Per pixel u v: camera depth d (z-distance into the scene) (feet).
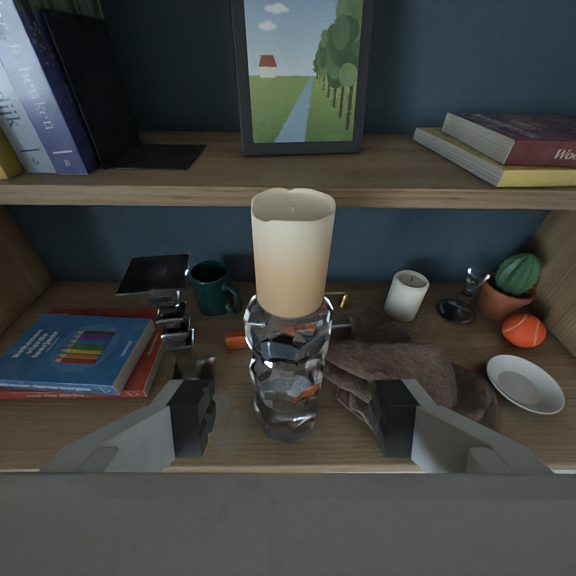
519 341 1.712
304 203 0.776
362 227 1.964
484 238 2.036
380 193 0.946
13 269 1.885
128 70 1.385
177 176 0.993
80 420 1.400
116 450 0.207
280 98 1.091
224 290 1.846
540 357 1.738
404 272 1.912
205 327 1.884
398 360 1.439
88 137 0.984
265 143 1.155
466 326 1.928
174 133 1.506
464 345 1.801
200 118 1.522
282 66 1.046
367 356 1.478
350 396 1.444
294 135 1.159
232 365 1.659
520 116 1.269
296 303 0.806
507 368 1.633
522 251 2.114
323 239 0.705
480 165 1.020
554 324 1.869
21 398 1.476
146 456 0.249
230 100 1.471
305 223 0.645
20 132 0.912
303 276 0.747
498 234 2.016
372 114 1.521
